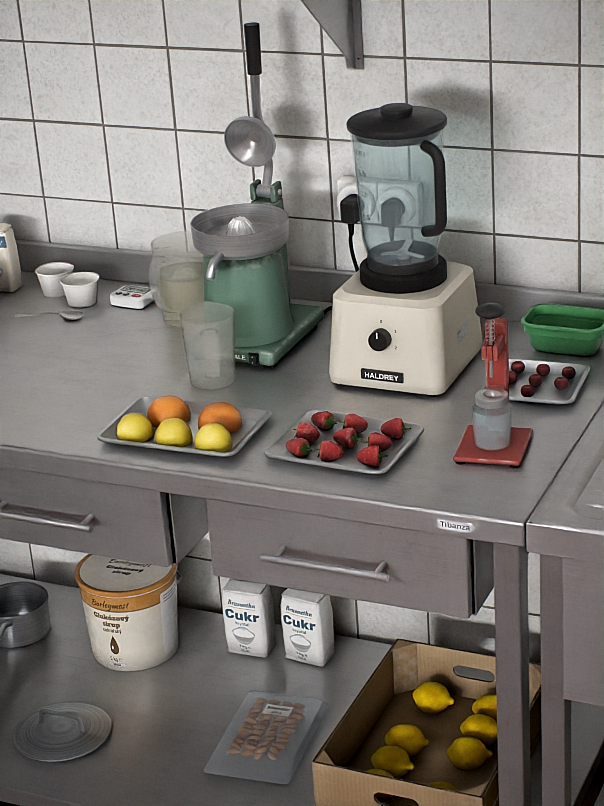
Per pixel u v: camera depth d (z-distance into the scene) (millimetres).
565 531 2418
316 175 3148
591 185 2947
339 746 3067
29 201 3425
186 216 3294
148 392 2917
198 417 2770
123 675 3431
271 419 2793
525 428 2678
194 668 3437
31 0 3238
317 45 3044
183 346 3083
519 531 2447
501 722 2627
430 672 3289
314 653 3398
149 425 2749
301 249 3223
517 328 3059
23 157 3388
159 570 3420
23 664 3489
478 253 3083
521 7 2871
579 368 2868
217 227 3021
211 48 3131
